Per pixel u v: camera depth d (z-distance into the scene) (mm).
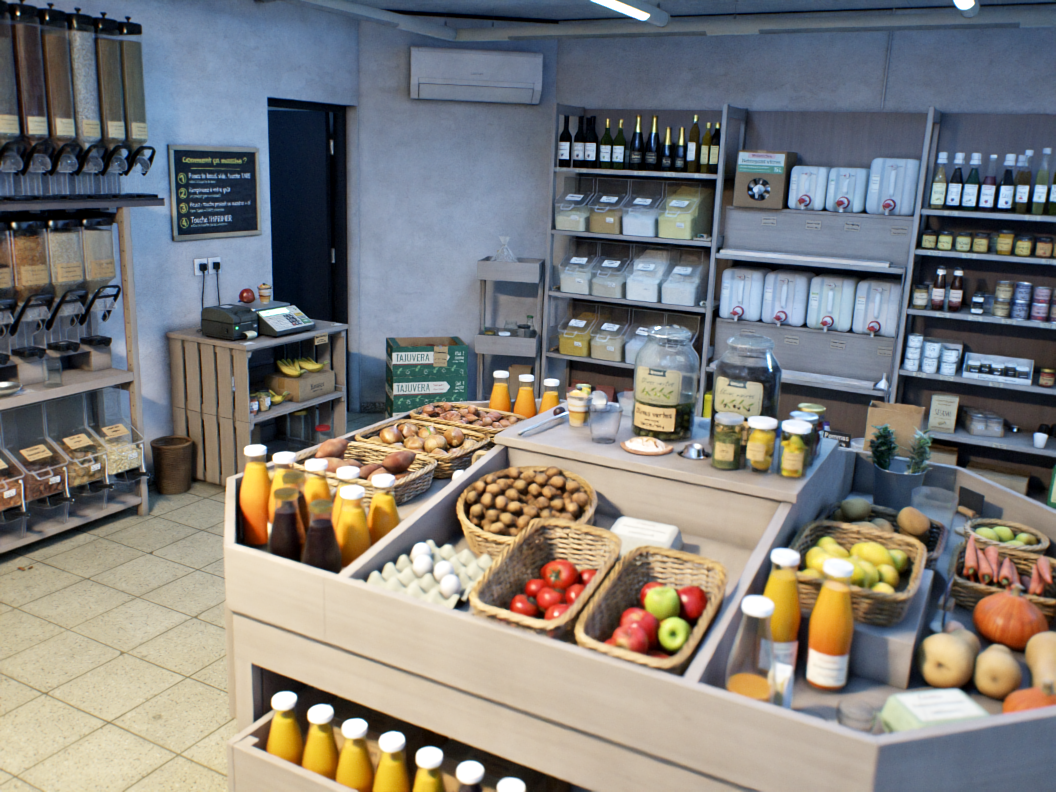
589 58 5804
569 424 2584
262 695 2155
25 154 3664
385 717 2155
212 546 4108
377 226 6012
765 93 5347
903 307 4816
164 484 4676
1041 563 2215
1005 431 4953
